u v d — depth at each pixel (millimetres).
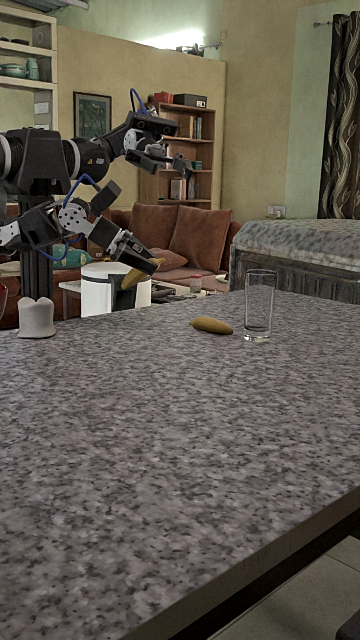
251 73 6362
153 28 7279
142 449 731
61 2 8295
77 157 1505
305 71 5905
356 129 5560
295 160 6137
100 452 720
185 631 504
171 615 470
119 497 621
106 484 647
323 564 1828
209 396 912
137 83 5779
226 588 517
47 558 520
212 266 4547
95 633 436
